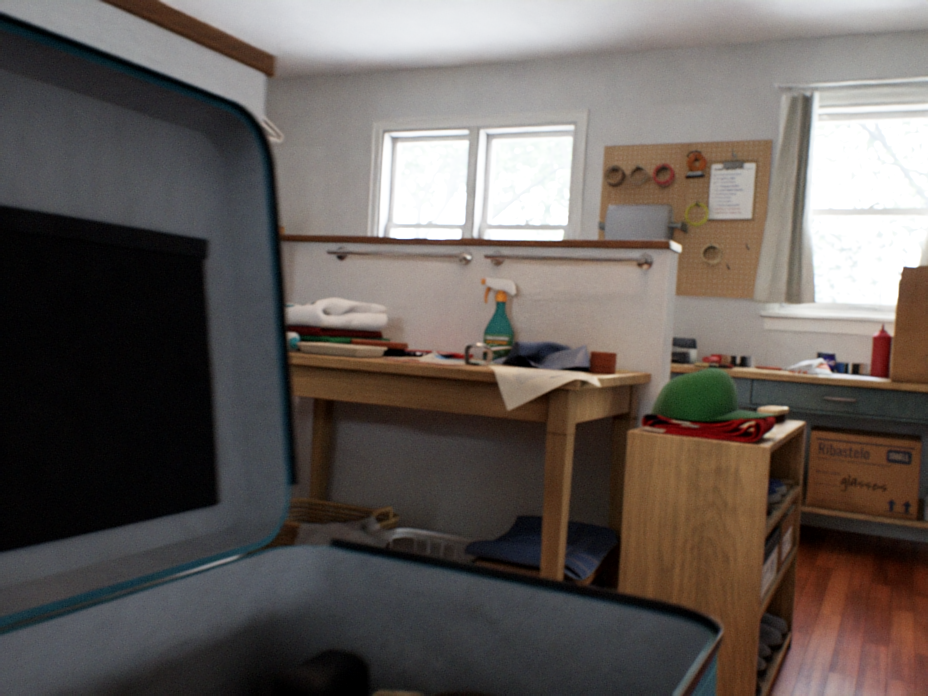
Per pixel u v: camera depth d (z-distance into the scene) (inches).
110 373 25.63
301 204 223.77
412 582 27.77
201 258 29.40
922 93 164.55
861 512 143.97
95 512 24.73
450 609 27.20
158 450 26.96
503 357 94.29
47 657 21.11
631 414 88.42
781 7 158.93
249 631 27.76
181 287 28.45
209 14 182.30
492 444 98.52
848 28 167.11
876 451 143.15
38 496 23.18
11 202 23.41
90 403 24.91
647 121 186.60
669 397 78.52
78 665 21.95
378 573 28.30
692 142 181.47
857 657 99.55
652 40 180.31
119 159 26.85
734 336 178.52
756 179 176.11
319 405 104.27
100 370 25.32
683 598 76.17
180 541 27.32
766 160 175.37
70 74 24.67
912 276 139.54
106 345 25.59
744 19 165.86
